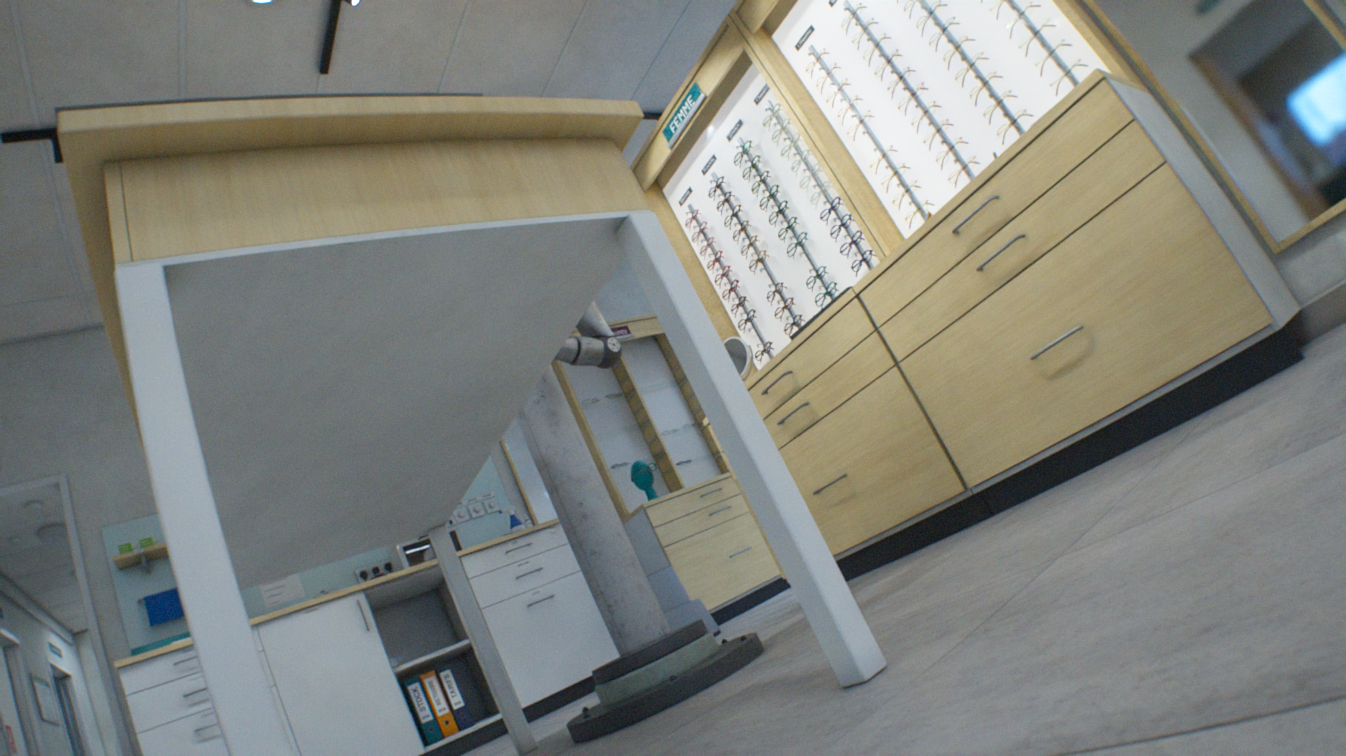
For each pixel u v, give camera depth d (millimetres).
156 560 3226
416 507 1854
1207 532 661
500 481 4424
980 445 2108
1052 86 2077
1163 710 368
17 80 2166
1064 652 572
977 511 2224
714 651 1774
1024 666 596
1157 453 1439
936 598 1225
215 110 728
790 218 3021
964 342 2083
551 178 1009
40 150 2469
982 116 2280
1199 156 1825
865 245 2761
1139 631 515
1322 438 717
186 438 606
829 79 2694
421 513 1925
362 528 1800
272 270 773
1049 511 1541
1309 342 1680
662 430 5197
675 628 3301
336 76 3017
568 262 1091
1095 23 1942
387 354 1077
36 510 4186
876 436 2406
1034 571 986
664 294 1011
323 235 787
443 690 3295
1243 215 1769
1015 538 1425
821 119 2739
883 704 723
